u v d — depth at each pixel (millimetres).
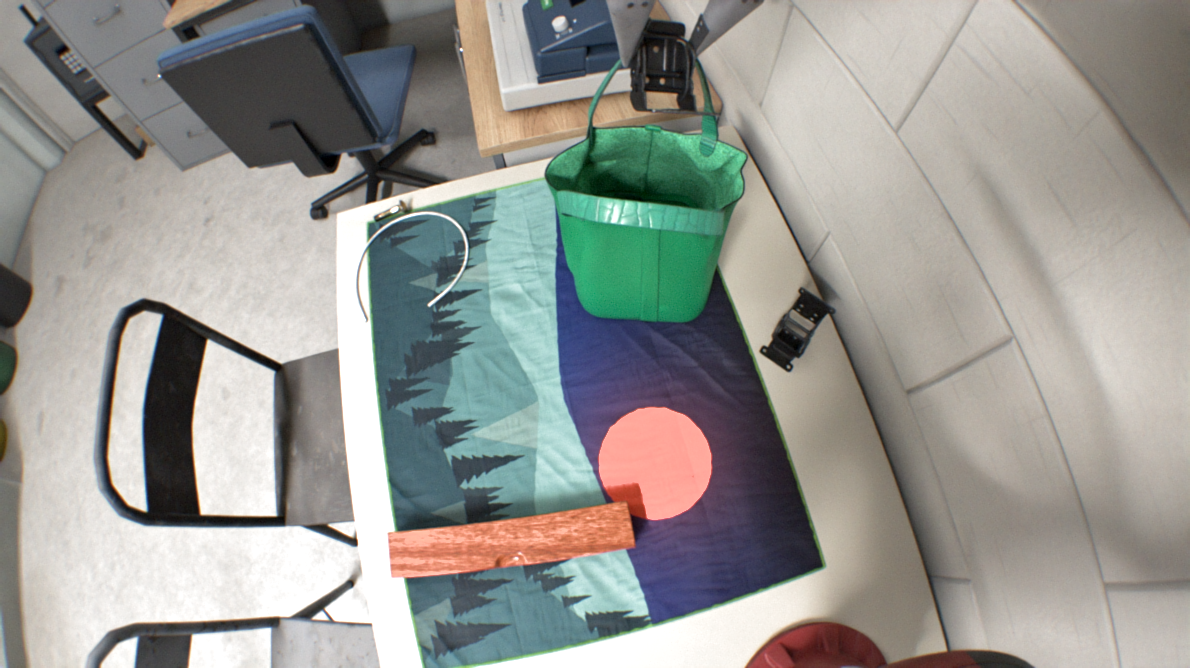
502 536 534
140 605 1117
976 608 454
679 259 570
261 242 1631
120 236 1690
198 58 780
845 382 630
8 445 1304
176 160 1744
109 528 1208
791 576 536
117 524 1216
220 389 1409
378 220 738
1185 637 185
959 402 461
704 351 651
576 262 598
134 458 1309
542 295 687
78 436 1333
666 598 532
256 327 1494
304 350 1459
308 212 1674
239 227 1665
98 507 1234
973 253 402
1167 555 216
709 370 641
